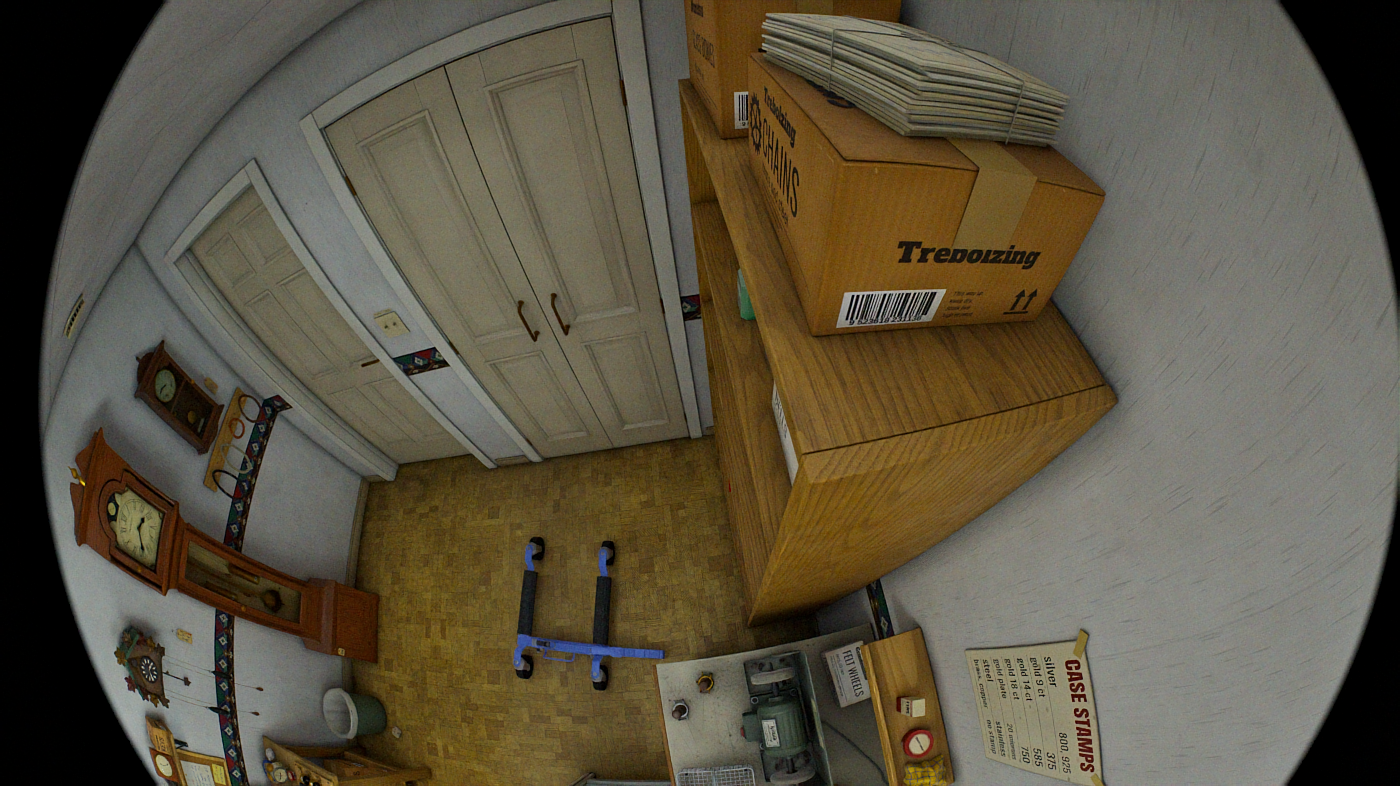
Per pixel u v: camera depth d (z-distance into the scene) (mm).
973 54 212
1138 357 232
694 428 2224
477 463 2263
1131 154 183
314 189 748
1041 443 282
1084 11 149
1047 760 286
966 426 252
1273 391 98
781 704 748
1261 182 71
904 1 374
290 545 1351
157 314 551
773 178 342
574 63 754
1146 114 150
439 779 1209
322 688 1184
